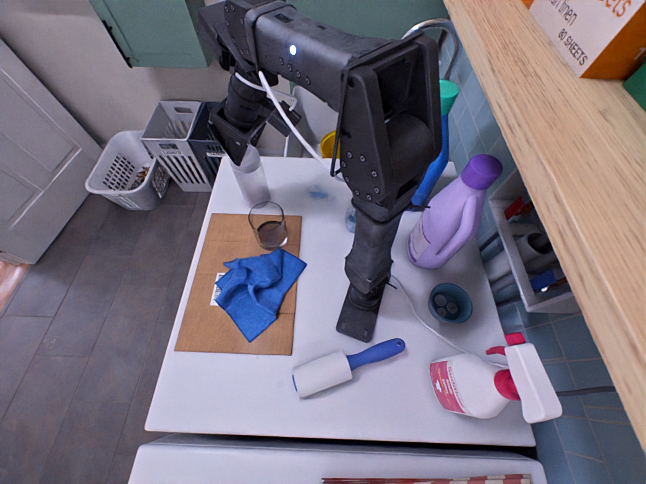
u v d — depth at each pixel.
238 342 0.533
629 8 0.171
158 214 1.874
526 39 0.233
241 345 0.530
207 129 1.726
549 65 0.213
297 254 0.628
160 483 0.432
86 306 1.557
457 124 0.922
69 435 1.260
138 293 1.596
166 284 1.624
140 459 0.447
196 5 1.199
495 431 0.467
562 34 0.221
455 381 0.409
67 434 1.262
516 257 0.523
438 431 0.467
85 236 1.786
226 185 0.736
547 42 0.230
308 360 0.521
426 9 0.951
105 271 1.664
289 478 0.436
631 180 0.154
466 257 0.631
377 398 0.491
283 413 0.479
